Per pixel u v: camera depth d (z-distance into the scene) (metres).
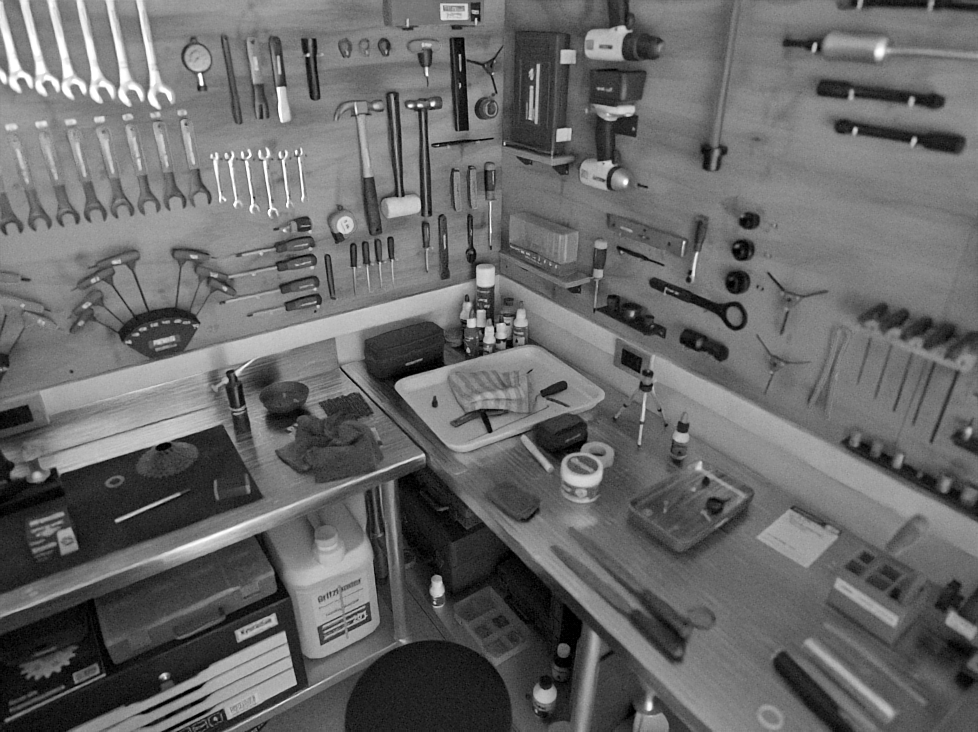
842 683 0.976
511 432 1.557
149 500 1.358
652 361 1.592
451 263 1.948
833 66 1.069
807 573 1.188
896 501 1.171
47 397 1.445
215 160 1.443
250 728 1.600
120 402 1.550
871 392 1.170
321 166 1.605
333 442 1.504
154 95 1.309
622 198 1.550
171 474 1.432
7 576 1.168
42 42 1.198
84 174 1.308
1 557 1.209
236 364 1.682
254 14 1.384
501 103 1.823
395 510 1.568
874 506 1.242
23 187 1.256
